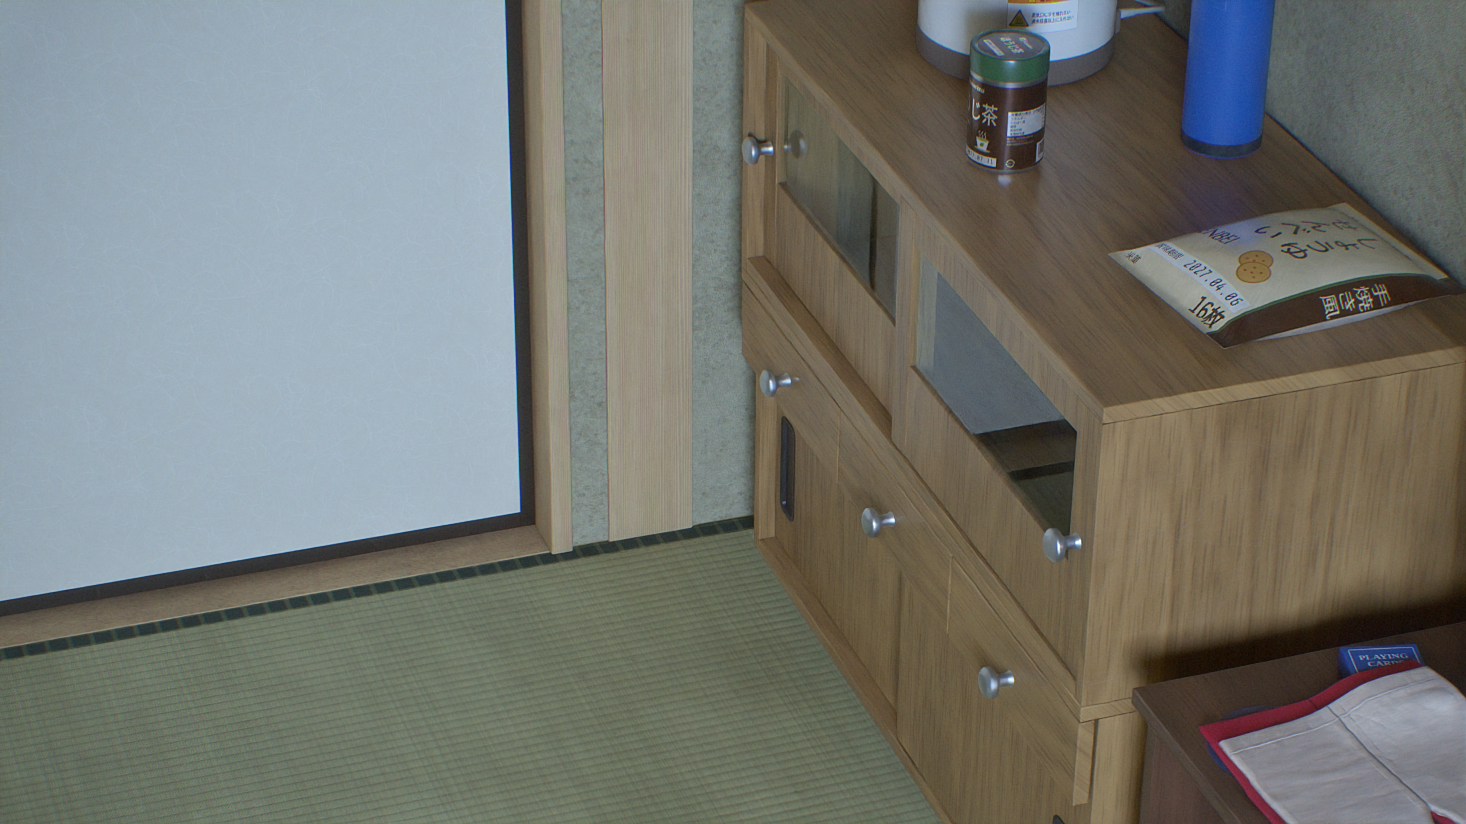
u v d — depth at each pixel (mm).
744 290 3680
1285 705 2852
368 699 3669
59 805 3493
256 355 3716
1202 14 3171
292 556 3863
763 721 3657
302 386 3757
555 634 3785
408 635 3775
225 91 3545
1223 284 2944
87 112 3501
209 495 3785
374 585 3858
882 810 3529
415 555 3910
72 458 3699
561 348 3785
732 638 3789
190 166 3574
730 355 3886
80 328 3623
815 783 3565
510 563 3905
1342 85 3188
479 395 3846
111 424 3695
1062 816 3132
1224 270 2958
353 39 3567
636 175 3714
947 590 3254
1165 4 3512
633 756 3596
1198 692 2874
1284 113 3307
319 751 3586
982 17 3320
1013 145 3175
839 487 3500
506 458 3902
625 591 3863
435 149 3668
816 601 3746
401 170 3666
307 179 3630
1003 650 3143
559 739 3617
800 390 3561
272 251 3659
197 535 3805
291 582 3855
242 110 3563
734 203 3785
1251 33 3168
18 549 3732
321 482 3829
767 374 3576
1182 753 2802
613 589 3866
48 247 3562
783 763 3593
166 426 3721
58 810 3485
